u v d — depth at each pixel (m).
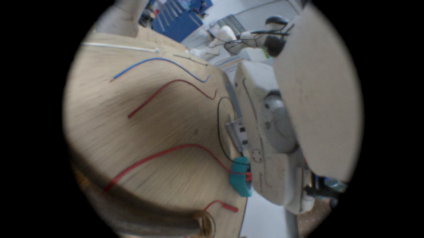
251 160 0.096
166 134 0.073
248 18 0.534
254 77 0.064
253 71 0.067
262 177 0.065
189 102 0.119
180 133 0.090
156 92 0.070
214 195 0.094
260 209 0.153
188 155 0.088
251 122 0.096
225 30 0.276
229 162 0.177
